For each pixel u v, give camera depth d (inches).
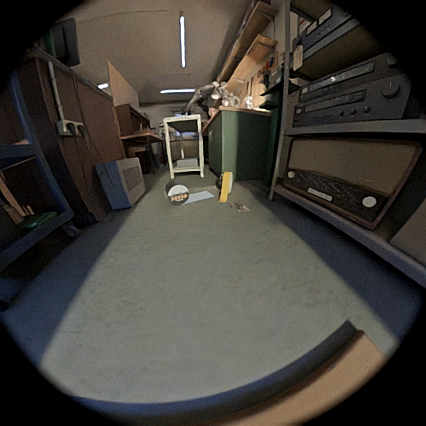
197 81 99.92
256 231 18.99
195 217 23.99
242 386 3.72
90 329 5.89
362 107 7.50
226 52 58.65
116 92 49.83
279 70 20.58
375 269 8.27
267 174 38.88
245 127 38.84
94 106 19.24
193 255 15.08
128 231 19.78
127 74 69.46
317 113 13.75
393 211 10.78
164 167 110.95
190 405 2.91
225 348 5.96
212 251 15.65
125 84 57.81
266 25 22.84
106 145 25.84
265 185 41.10
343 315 5.91
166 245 16.81
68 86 11.48
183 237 18.48
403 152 5.16
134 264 13.31
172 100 141.90
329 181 14.96
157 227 21.04
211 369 4.75
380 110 5.88
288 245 15.30
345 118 9.93
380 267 8.19
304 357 4.42
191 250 15.92
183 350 5.85
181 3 23.53
